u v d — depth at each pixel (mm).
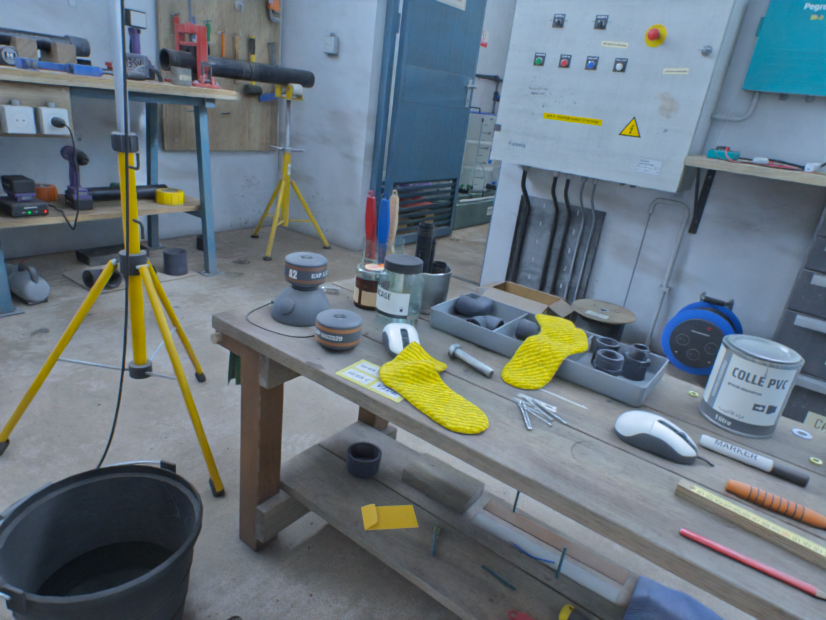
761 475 758
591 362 1023
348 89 3204
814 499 722
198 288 2558
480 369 931
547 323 1048
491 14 5138
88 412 1576
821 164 2004
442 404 813
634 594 988
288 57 3426
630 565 1280
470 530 1111
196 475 1386
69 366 1793
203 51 2463
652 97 2042
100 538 1037
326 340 932
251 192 3607
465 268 3395
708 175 2215
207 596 1073
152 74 2665
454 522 1127
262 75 2799
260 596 1087
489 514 1161
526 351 962
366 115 3170
